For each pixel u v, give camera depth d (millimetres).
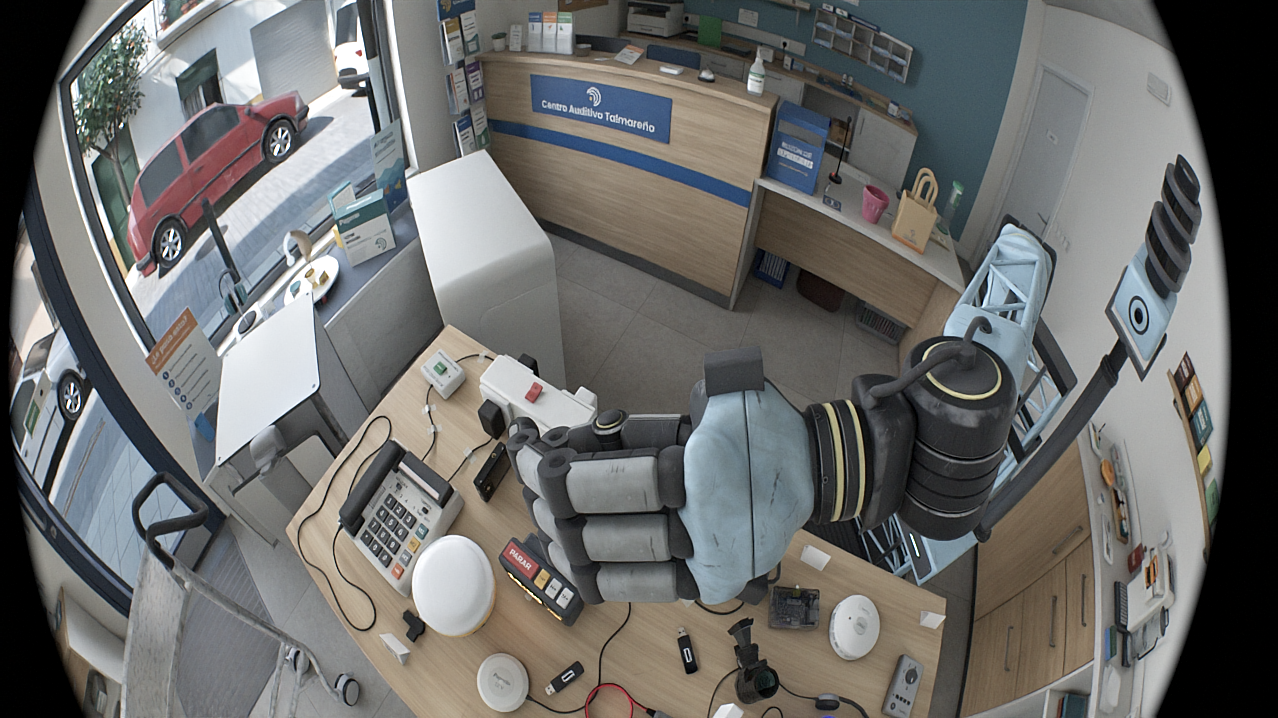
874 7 2327
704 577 190
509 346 1299
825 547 705
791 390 2019
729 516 173
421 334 1979
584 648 605
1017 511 1091
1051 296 1488
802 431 197
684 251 2256
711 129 1757
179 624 366
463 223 1257
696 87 1615
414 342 1947
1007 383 144
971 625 1165
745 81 3050
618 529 201
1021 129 1913
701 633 622
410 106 1877
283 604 1203
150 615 336
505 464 776
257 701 886
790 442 192
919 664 514
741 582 186
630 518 204
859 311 2304
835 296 2299
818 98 3150
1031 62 1529
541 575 598
